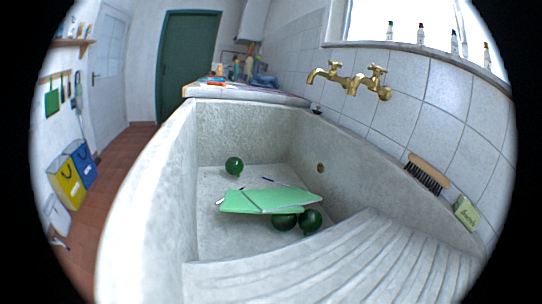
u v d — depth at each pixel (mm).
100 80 745
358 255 162
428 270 63
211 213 394
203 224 349
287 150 727
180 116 277
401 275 89
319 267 154
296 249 196
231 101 514
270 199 408
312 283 122
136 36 1118
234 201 383
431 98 203
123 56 1105
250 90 595
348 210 390
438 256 70
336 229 242
